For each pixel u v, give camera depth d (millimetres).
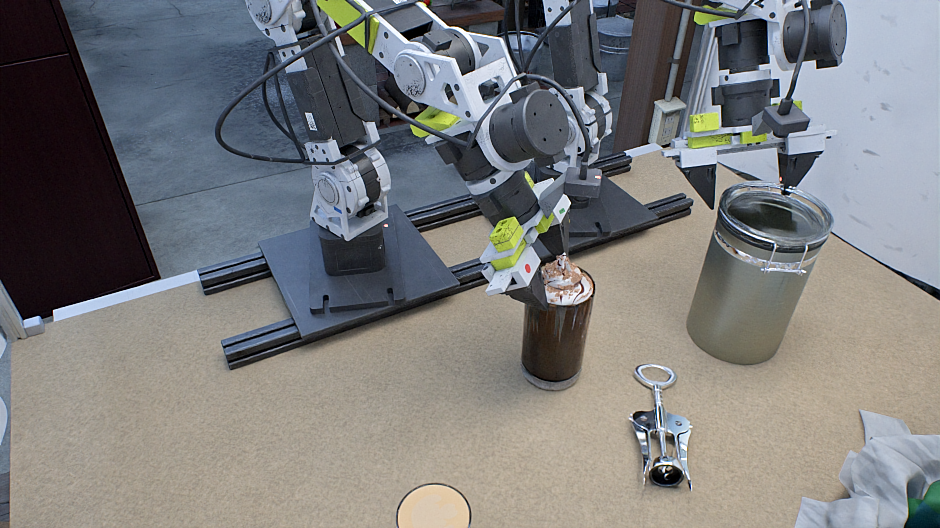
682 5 737
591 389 830
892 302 964
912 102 931
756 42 767
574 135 967
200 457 746
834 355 880
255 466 737
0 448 1711
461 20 2965
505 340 895
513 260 677
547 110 609
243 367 852
